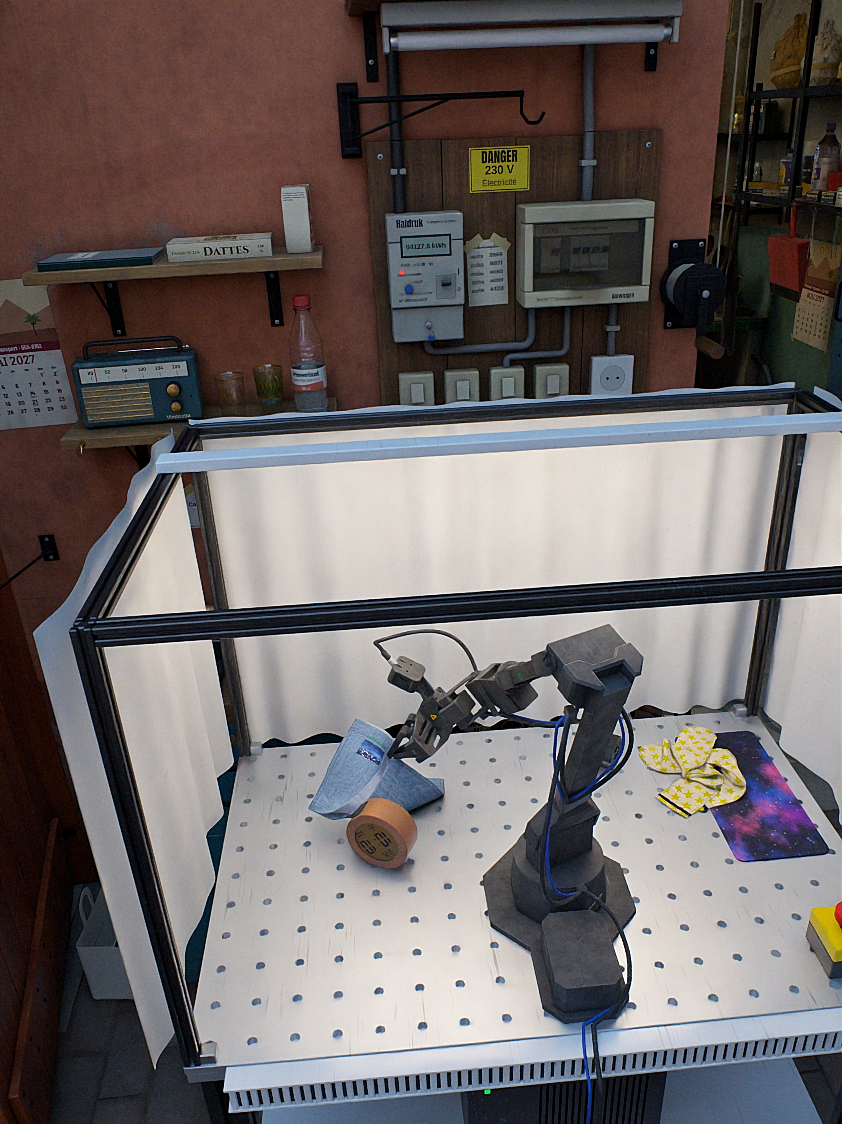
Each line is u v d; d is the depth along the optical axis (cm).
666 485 143.5
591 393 174.3
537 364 173.2
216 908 124.9
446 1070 102.2
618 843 133.2
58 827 207.3
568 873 117.5
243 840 136.9
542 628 151.4
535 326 169.2
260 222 159.3
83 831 217.7
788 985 109.9
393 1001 110.4
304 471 136.9
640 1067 104.8
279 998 111.4
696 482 142.0
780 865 127.6
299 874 130.1
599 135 156.4
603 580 148.3
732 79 409.1
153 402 160.7
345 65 149.4
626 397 132.8
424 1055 104.0
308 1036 106.5
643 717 217.8
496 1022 107.2
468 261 164.0
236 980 114.0
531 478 139.6
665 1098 145.9
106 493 179.4
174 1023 99.7
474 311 168.3
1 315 162.2
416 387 170.3
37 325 163.6
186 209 157.2
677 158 160.9
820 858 128.5
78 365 156.1
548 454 137.9
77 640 76.7
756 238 411.9
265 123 152.3
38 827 196.3
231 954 117.7
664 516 146.1
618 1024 106.2
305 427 129.9
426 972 114.0
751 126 382.7
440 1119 144.4
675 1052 104.4
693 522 145.0
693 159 161.2
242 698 151.3
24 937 172.1
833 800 240.9
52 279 144.7
